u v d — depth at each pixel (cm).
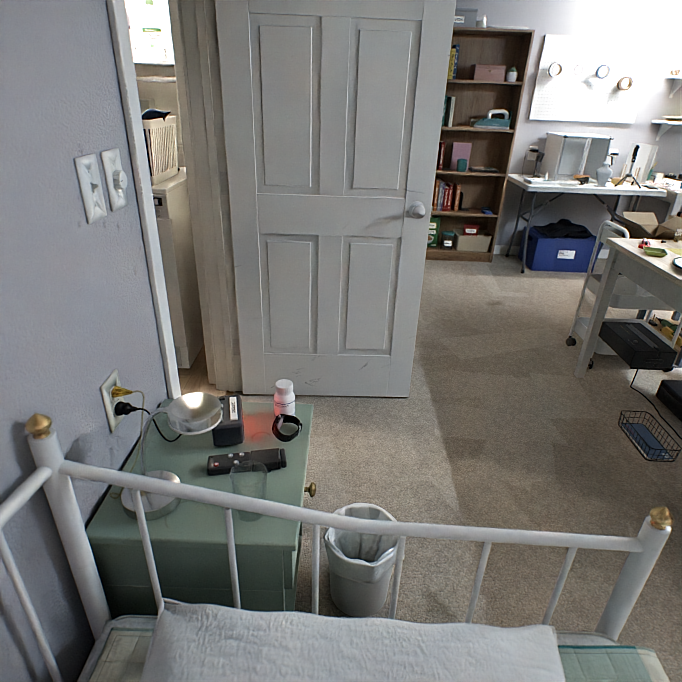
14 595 71.9
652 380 261.8
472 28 354.6
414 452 202.3
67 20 79.7
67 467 74.4
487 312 336.2
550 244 409.9
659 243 226.0
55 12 76.4
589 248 411.0
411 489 183.4
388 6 162.9
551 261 416.8
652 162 422.4
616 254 228.8
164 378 130.4
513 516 173.3
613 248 229.7
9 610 71.0
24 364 72.2
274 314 215.0
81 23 83.9
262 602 98.0
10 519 70.4
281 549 88.9
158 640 71.8
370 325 218.5
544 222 448.1
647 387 255.2
